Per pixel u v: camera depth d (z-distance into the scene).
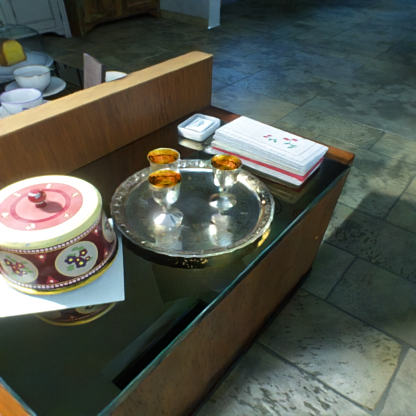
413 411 0.857
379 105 2.108
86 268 0.498
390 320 1.039
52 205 0.484
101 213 0.506
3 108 0.885
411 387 0.899
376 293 1.109
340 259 1.208
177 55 2.653
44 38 2.866
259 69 2.487
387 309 1.066
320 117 1.974
